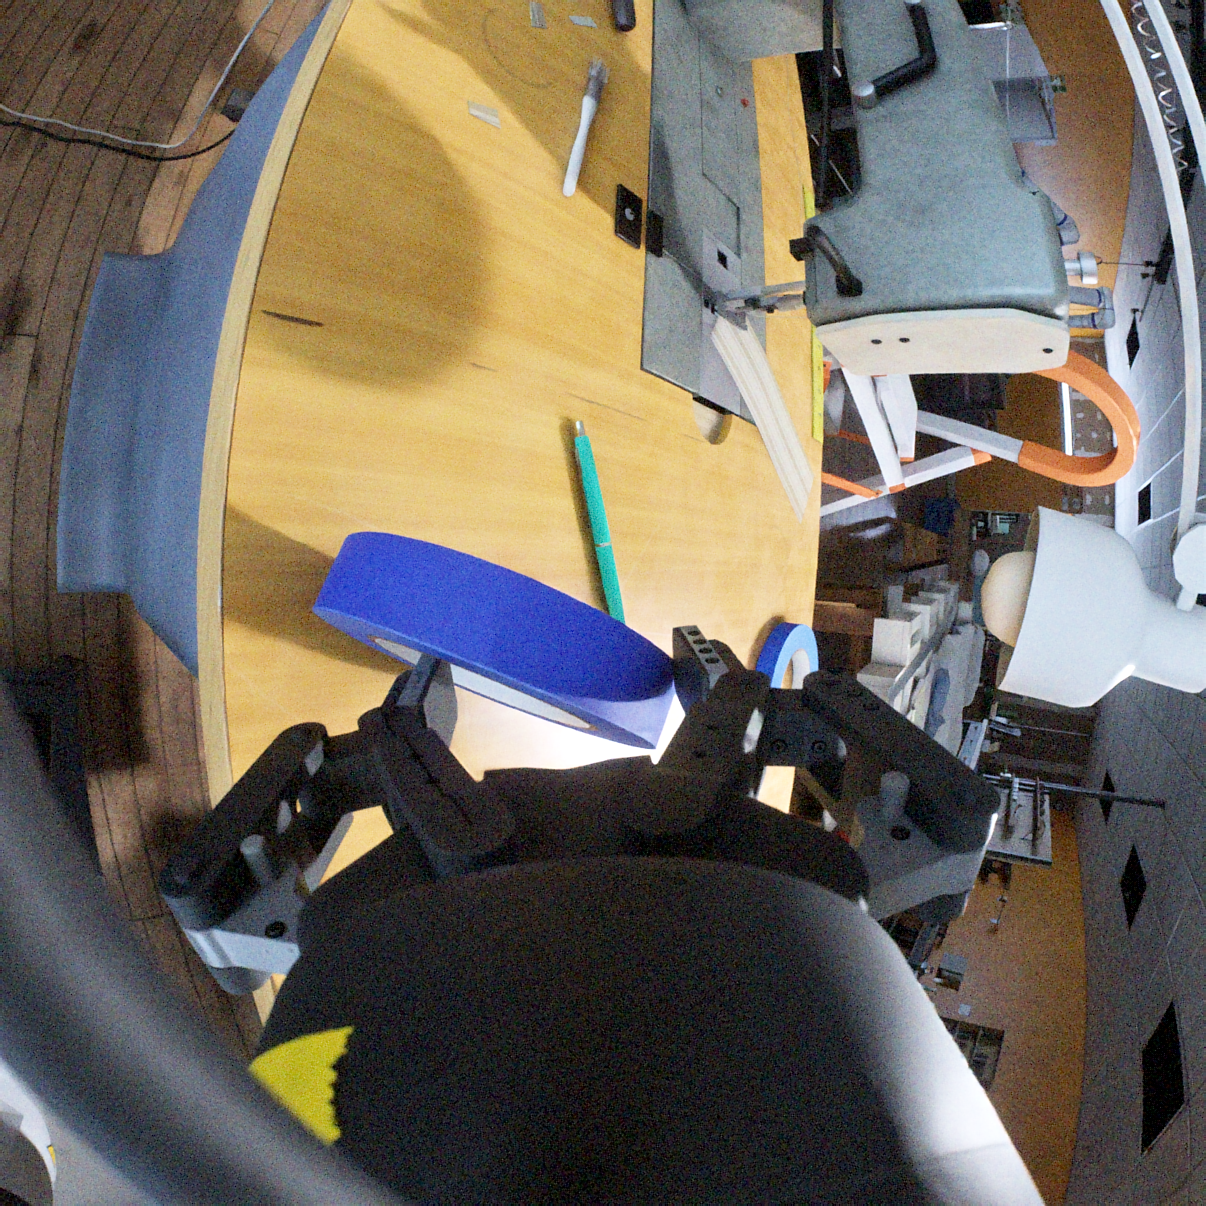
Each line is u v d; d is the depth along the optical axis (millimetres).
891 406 1161
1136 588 223
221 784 193
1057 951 4839
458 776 93
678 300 370
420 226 220
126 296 617
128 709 704
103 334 606
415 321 227
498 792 98
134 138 541
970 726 4855
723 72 405
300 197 176
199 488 295
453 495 254
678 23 347
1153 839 3675
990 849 3480
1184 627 215
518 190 257
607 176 306
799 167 543
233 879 77
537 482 292
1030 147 4109
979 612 7129
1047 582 245
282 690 201
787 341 515
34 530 572
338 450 210
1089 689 242
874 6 242
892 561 4111
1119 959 3410
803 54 1435
